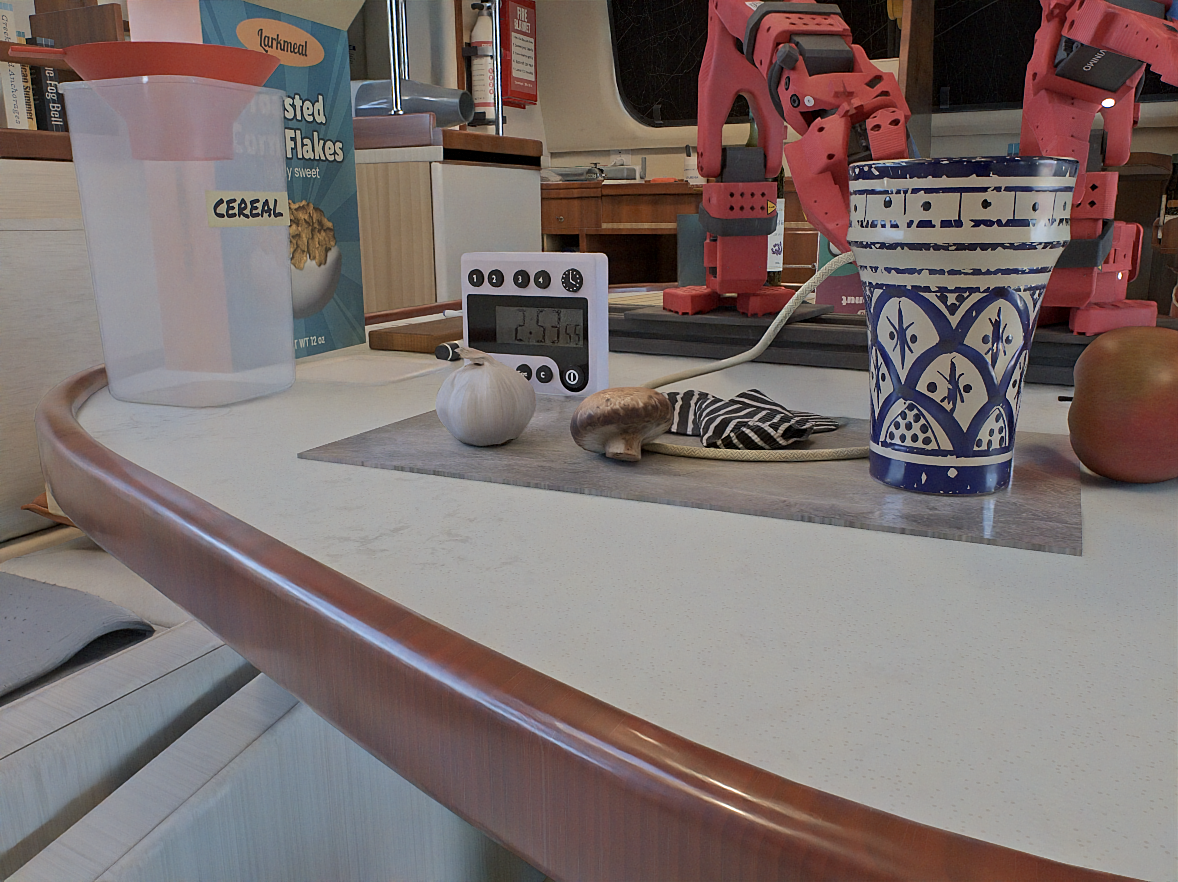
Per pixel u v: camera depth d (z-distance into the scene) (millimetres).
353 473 464
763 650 273
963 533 360
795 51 573
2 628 903
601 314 642
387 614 270
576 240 2844
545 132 3141
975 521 374
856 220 404
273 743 778
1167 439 398
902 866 166
